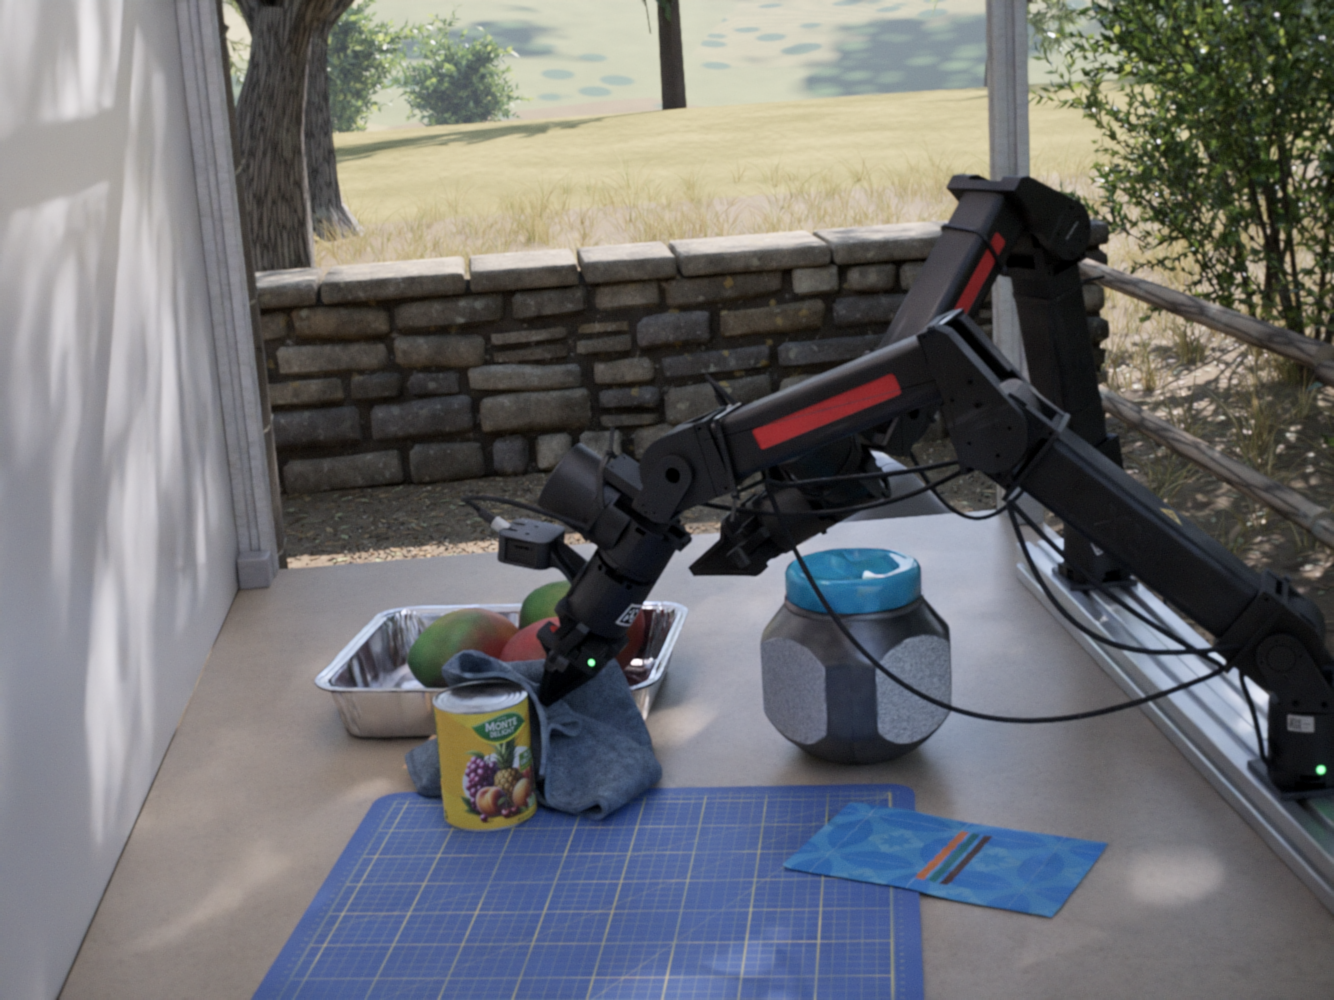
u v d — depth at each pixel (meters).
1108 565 1.977
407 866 1.521
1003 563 2.228
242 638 2.133
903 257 6.731
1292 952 1.303
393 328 6.656
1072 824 1.526
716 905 1.421
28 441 1.397
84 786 1.480
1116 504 1.446
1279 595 1.434
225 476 2.295
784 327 6.770
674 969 1.330
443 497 6.549
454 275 6.586
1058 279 1.865
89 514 1.572
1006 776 1.627
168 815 1.658
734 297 6.735
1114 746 1.675
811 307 6.753
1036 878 1.435
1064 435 1.468
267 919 1.452
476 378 6.698
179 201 2.126
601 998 1.297
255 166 9.387
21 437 1.379
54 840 1.378
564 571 1.623
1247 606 1.459
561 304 6.656
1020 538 1.455
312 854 1.561
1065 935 1.348
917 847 1.493
